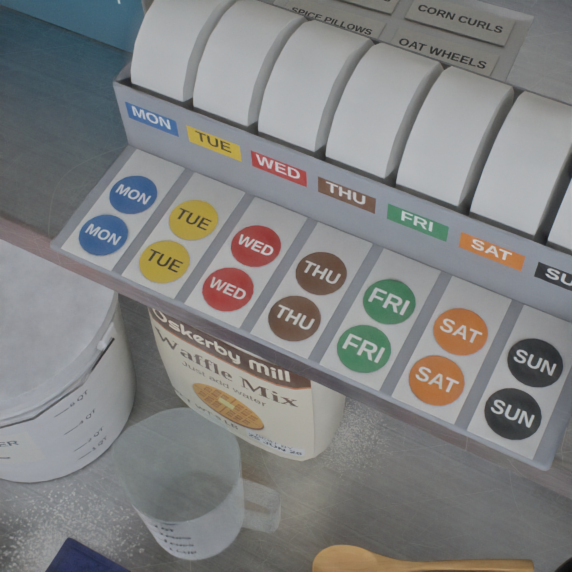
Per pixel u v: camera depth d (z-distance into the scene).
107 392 0.989
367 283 0.463
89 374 0.893
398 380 0.436
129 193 0.498
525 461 0.415
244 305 0.459
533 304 0.451
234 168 0.484
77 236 0.485
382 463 1.052
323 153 0.468
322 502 1.031
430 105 0.429
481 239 0.430
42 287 0.908
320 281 0.464
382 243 0.472
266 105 0.453
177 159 0.504
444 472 1.043
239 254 0.475
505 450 0.417
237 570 0.997
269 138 0.462
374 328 0.450
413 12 0.563
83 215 0.493
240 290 0.464
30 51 0.563
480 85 0.435
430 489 1.034
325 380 0.465
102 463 1.066
